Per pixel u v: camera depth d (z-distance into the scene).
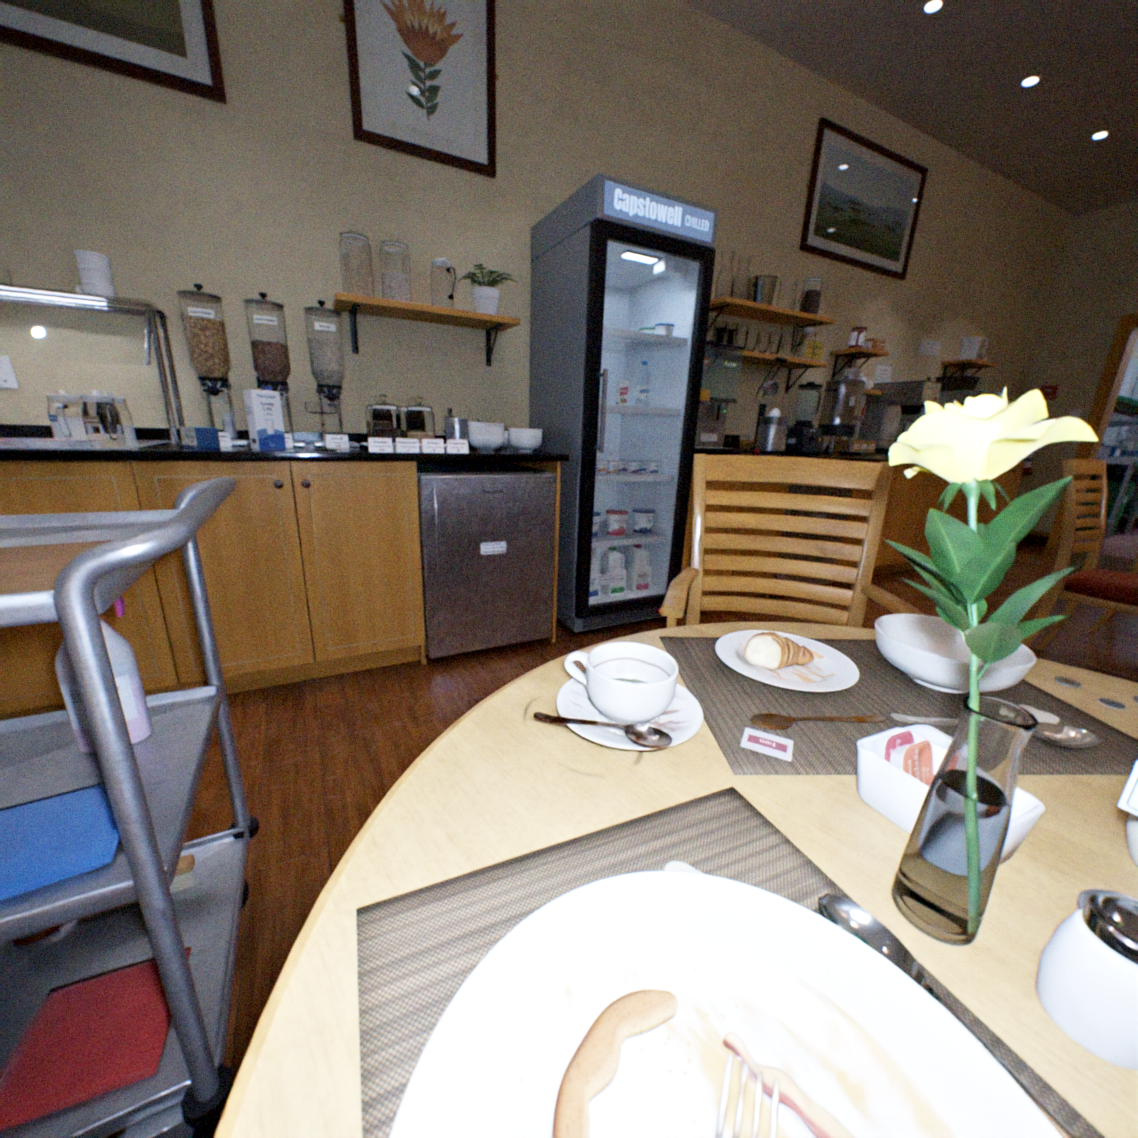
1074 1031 0.249
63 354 1.822
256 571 1.719
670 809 0.393
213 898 0.870
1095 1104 0.227
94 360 1.864
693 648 0.686
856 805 0.406
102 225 1.779
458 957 0.278
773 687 0.588
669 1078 0.224
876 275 3.670
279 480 1.654
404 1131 0.192
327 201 2.057
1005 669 0.530
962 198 3.879
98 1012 0.693
